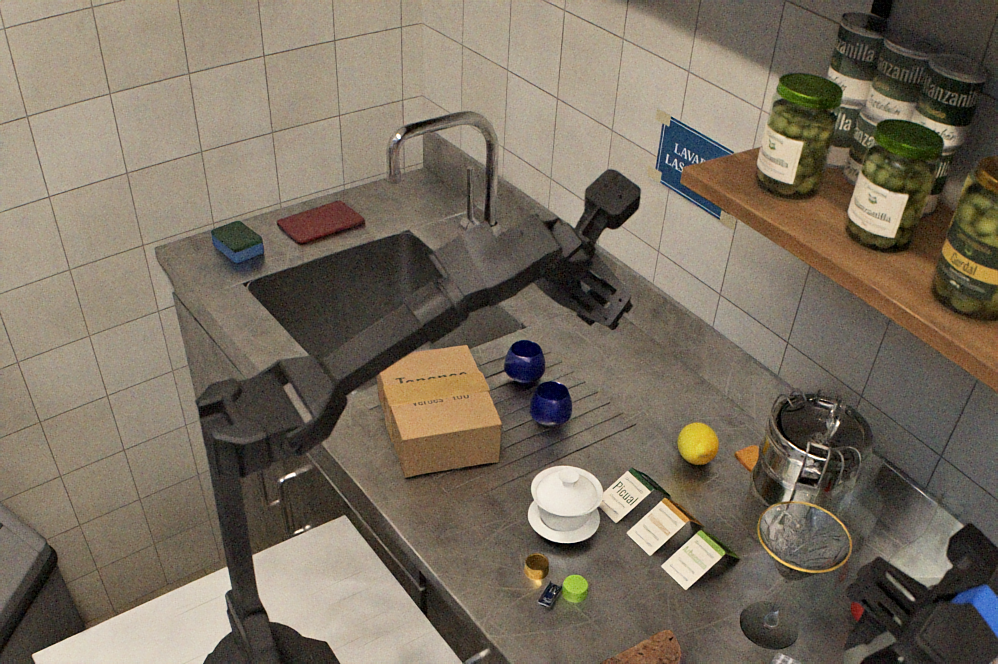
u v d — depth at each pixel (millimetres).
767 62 1224
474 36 1704
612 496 1397
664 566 1331
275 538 2016
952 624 747
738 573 1336
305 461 1611
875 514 1424
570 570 1320
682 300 1584
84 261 1737
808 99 981
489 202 1677
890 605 875
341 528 1401
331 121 1852
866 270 992
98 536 2194
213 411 885
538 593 1291
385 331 900
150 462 2149
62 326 1797
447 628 1394
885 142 932
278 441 869
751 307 1462
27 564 1589
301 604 1309
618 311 997
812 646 1262
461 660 1404
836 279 1006
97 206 1680
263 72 1697
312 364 898
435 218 1896
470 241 894
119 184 1678
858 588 873
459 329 1867
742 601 1304
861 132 1076
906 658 769
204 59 1614
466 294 890
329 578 1340
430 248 1826
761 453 1297
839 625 1288
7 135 1495
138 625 1270
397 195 1950
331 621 1293
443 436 1371
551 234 898
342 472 1432
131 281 1825
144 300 1871
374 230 1855
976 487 1264
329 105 1825
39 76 1462
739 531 1387
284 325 1837
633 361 1627
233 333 1619
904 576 887
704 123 1366
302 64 1732
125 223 1737
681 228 1508
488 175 1638
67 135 1559
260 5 1605
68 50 1462
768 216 1050
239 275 1733
